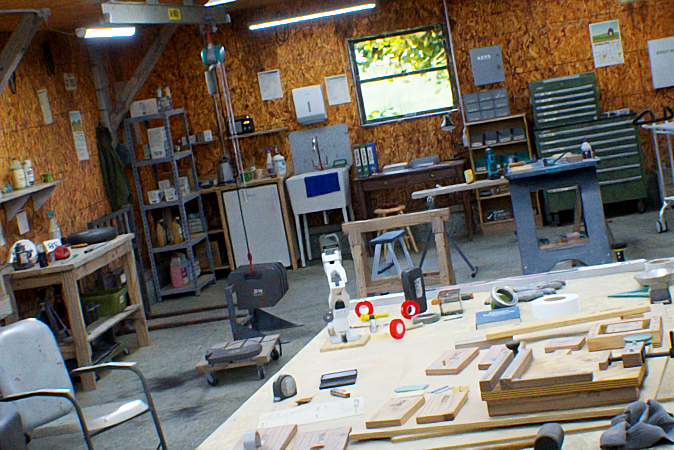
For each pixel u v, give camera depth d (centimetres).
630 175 1424.9
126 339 1223.9
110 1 837.3
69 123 1275.5
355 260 1118.8
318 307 1216.1
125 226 1304.1
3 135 1123.2
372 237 1513.8
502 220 1466.1
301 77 1513.9
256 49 1516.2
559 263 1225.3
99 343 1226.6
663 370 394.3
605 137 1423.3
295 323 1159.8
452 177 1441.4
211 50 1071.1
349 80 1507.8
